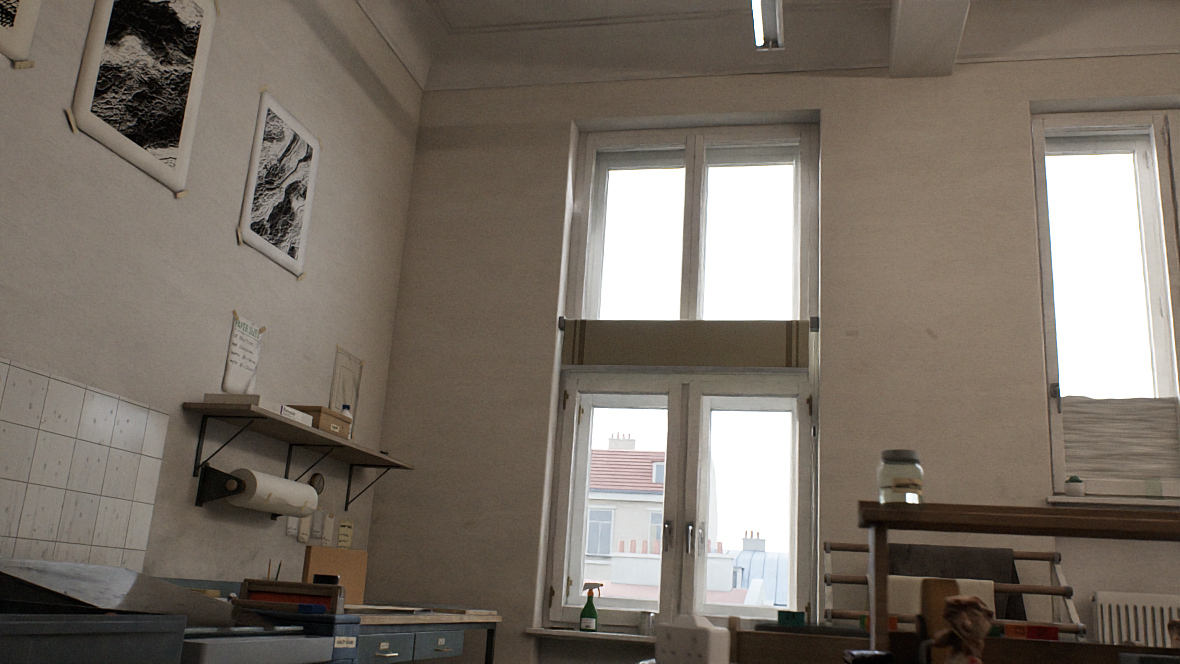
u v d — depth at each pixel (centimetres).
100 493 296.9
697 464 468.6
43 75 274.8
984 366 440.4
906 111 480.9
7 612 224.2
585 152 528.6
